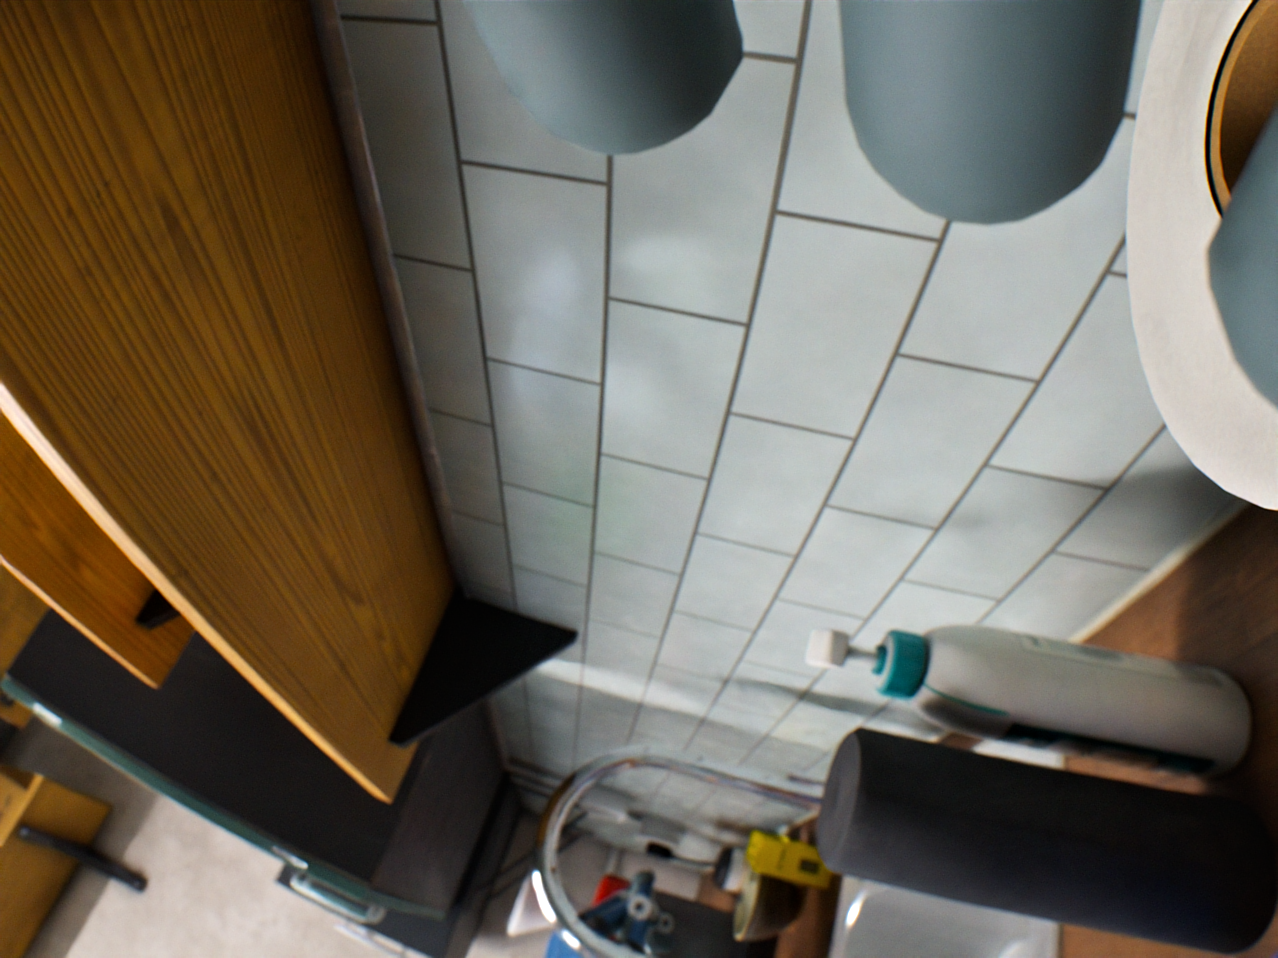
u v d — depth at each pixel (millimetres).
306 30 365
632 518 544
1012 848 246
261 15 331
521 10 64
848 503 437
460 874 1269
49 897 1725
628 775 1109
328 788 820
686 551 548
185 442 333
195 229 317
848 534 457
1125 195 247
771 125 300
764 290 358
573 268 400
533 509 592
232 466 370
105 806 1929
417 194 410
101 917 1729
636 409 457
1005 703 293
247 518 390
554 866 597
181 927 1707
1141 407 301
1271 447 78
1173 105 117
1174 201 112
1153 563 360
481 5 67
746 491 469
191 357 328
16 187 230
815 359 372
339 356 457
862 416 384
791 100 289
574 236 385
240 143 335
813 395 389
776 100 292
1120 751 271
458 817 1107
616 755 662
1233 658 277
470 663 728
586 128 71
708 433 445
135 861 1847
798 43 272
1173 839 226
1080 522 365
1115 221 255
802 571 507
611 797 1216
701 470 473
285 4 345
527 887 1169
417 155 392
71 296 259
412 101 370
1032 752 438
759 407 413
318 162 398
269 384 390
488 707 1119
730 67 69
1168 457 311
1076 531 371
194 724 893
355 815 793
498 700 1043
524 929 1150
